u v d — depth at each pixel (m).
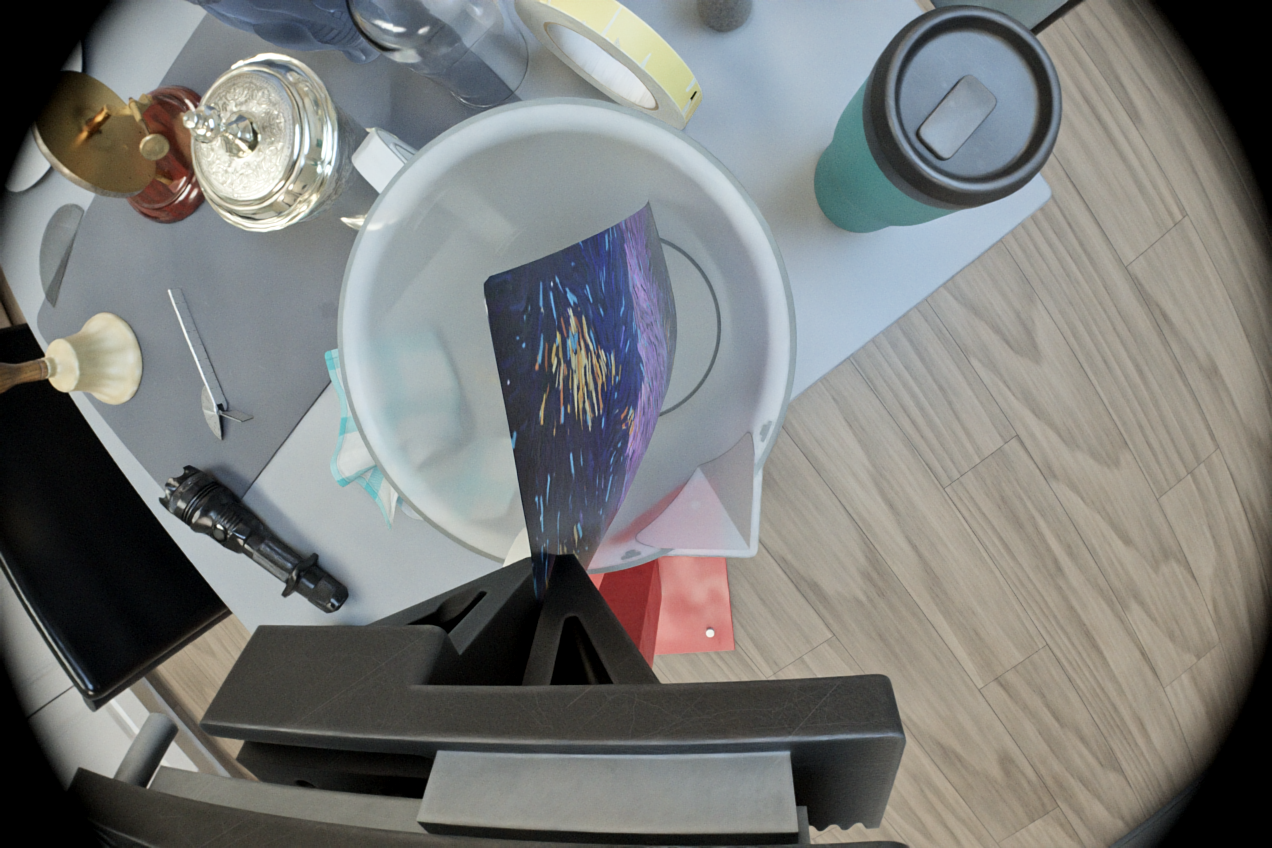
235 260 0.442
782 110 0.381
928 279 0.392
